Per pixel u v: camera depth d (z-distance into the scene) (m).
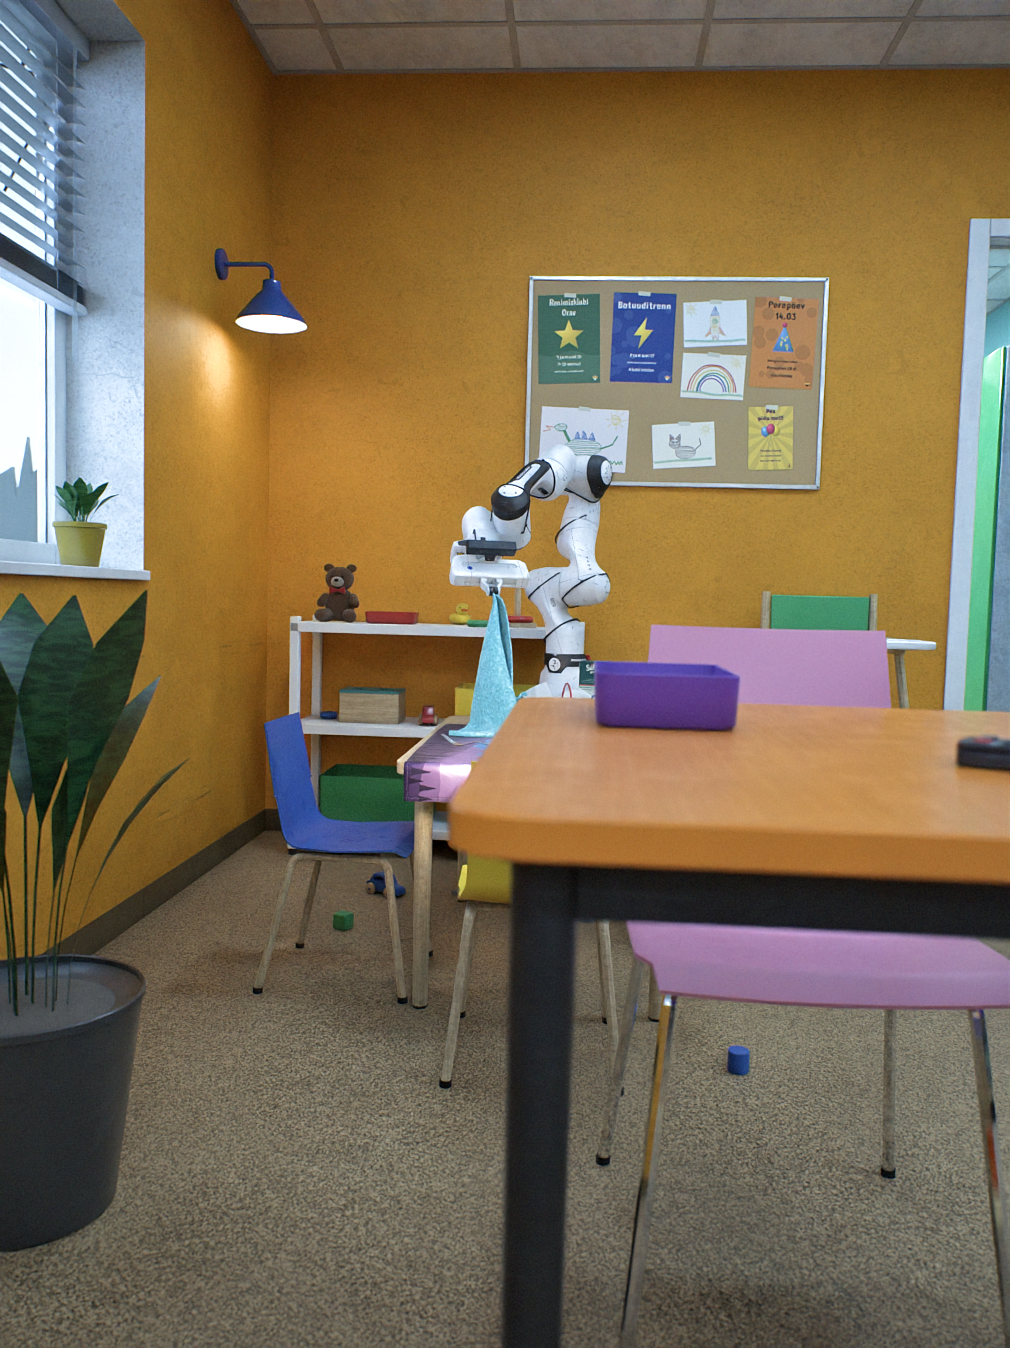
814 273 3.584
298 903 2.954
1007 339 6.112
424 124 3.644
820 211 3.569
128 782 2.673
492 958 2.545
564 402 3.659
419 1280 1.340
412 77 3.636
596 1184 1.571
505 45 3.446
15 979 1.425
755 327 3.595
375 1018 2.166
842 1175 1.614
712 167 3.585
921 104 3.523
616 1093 1.589
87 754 1.406
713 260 3.605
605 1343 1.235
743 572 3.667
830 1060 2.022
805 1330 1.266
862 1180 1.601
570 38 3.392
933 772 0.755
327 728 3.462
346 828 2.492
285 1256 1.381
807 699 1.565
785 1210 1.517
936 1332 1.269
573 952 0.619
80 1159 1.402
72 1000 1.490
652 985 2.184
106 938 2.566
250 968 2.434
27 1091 1.340
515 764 0.741
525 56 3.512
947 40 3.345
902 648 2.941
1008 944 2.756
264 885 3.126
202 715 3.179
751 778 0.708
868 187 3.553
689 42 3.397
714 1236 1.450
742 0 3.153
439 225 3.663
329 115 3.665
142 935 2.646
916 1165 1.649
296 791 2.436
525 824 0.567
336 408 3.731
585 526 3.086
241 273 3.405
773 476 3.625
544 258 3.645
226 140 3.230
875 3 3.151
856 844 0.555
